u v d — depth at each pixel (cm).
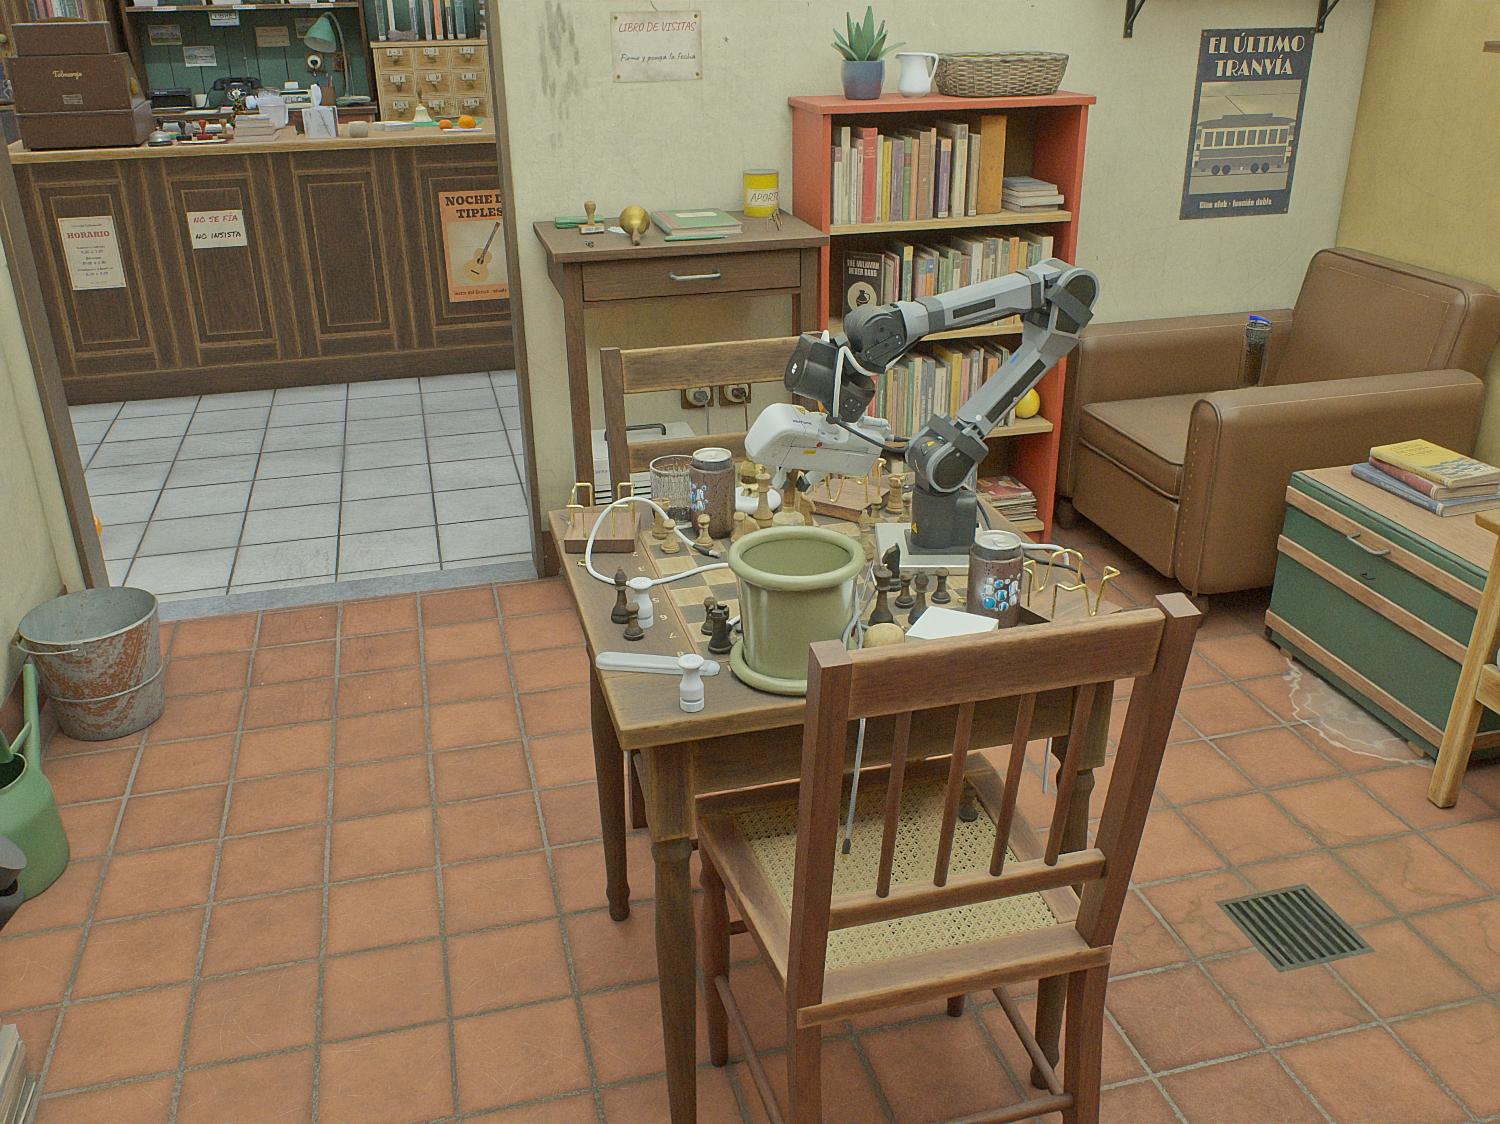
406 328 526.8
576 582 175.8
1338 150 366.3
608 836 217.1
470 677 304.1
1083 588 172.2
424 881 235.3
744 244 291.1
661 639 160.4
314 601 342.4
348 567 362.1
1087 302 170.3
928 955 148.6
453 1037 200.4
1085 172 349.2
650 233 300.4
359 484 421.8
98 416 492.1
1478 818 248.8
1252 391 299.8
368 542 378.1
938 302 166.5
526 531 384.2
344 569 360.9
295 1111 187.5
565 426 339.7
